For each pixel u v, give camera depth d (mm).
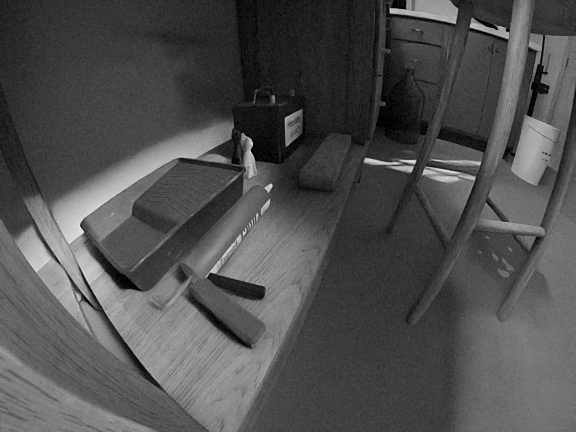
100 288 288
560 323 238
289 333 263
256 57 800
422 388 272
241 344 233
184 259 276
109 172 476
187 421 133
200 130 760
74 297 265
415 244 564
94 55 341
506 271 421
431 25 1021
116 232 410
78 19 266
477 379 247
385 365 322
